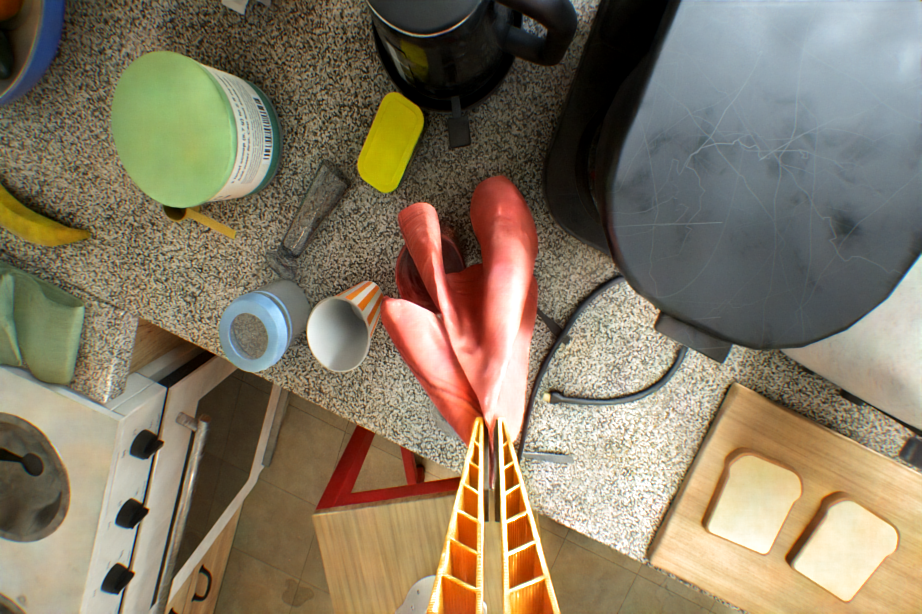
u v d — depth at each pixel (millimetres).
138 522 764
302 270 610
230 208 601
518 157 558
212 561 1521
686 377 593
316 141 575
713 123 250
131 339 683
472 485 160
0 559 740
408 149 519
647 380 599
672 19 242
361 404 640
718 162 254
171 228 614
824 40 238
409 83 500
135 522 758
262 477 1741
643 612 1714
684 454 614
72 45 578
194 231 612
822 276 261
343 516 845
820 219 255
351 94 560
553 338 598
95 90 586
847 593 602
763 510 590
